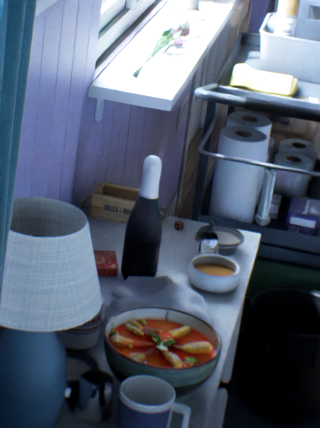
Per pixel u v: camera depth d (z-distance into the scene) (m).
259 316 2.771
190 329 1.811
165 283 2.053
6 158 1.164
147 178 2.059
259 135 2.847
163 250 2.270
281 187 3.086
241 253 2.296
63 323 1.524
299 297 2.792
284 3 2.937
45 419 1.619
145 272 2.101
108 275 2.139
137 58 2.576
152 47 2.567
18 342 1.593
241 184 2.827
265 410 2.675
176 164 4.008
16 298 1.509
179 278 2.161
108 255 2.170
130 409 1.599
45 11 1.910
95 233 2.311
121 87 2.358
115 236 2.308
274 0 5.336
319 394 2.671
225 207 2.853
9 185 1.254
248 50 3.192
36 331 1.597
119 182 2.926
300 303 2.795
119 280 2.126
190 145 4.845
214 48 4.955
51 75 2.031
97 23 2.326
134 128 2.999
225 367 2.186
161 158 3.606
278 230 2.799
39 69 1.940
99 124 2.537
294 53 2.931
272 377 2.635
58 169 2.215
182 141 4.054
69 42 2.118
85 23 2.219
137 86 2.376
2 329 1.634
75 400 1.698
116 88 2.347
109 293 2.073
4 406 1.600
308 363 2.603
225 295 2.114
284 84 2.829
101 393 1.670
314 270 3.113
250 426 2.650
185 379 1.679
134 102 2.337
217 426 2.320
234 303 2.088
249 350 2.695
